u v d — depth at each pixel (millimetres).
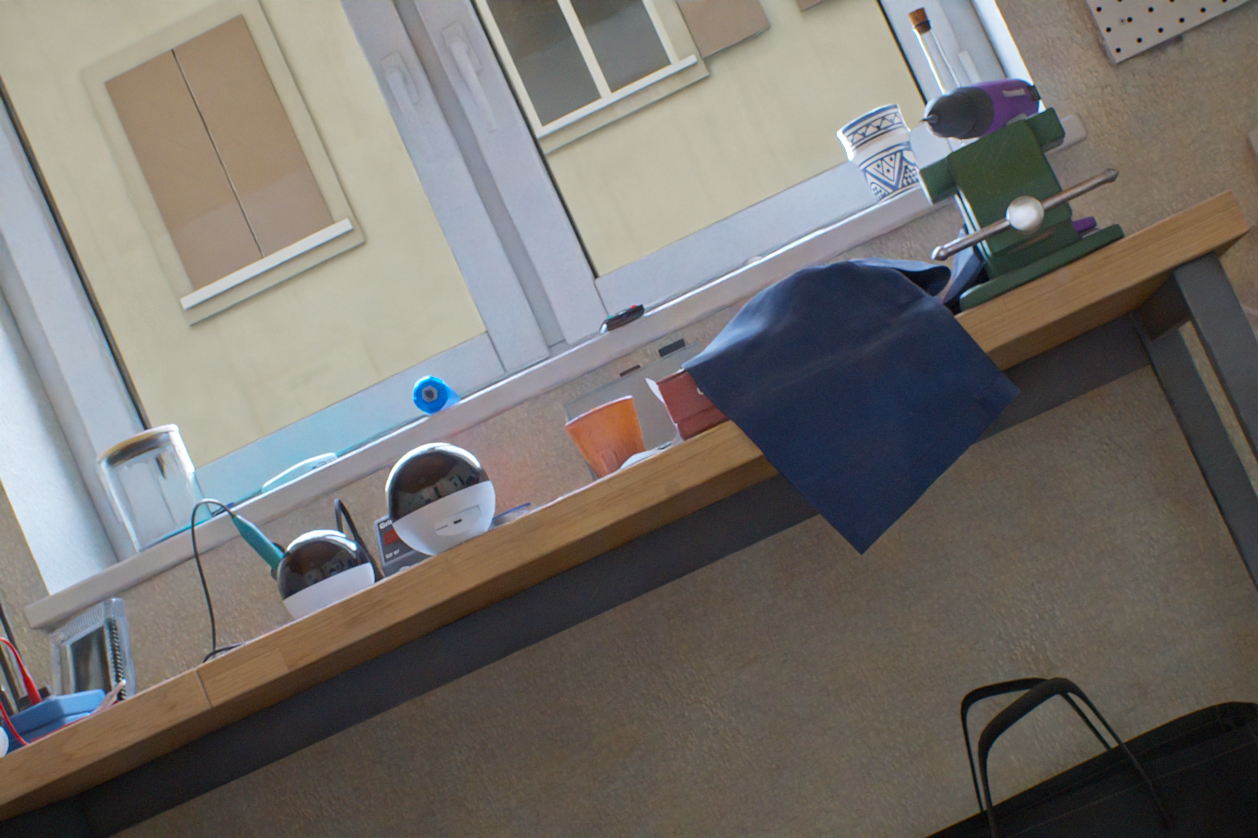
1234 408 1983
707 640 2635
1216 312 1970
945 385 1968
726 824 2628
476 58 2917
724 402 2016
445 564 2031
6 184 3011
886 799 2602
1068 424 2581
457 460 2061
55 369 3020
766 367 2021
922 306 1991
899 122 2678
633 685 2646
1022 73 2654
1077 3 2589
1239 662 2550
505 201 2917
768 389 2001
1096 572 2574
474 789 2670
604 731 2650
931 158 2840
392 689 2599
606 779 2648
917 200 2580
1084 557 2576
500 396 2644
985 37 2856
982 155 1936
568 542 2016
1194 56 2569
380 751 2687
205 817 2715
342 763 2693
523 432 2670
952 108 2222
